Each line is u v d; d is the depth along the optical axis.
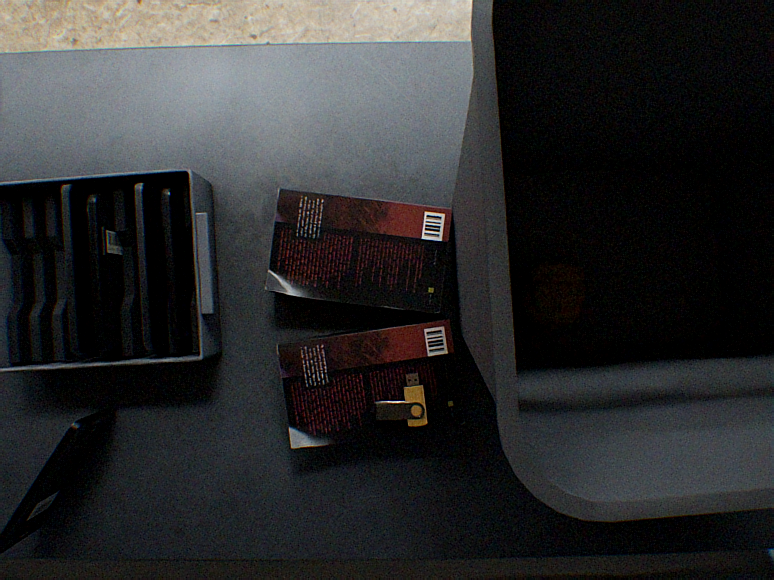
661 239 0.582
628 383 0.423
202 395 0.587
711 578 0.625
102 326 0.512
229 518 0.587
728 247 0.562
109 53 0.587
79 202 0.524
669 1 0.280
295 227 0.550
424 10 0.817
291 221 0.550
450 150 0.587
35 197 0.547
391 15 0.817
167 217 0.512
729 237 0.560
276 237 0.550
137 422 0.587
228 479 0.587
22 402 0.587
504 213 0.227
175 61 0.587
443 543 0.587
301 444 0.543
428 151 0.587
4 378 0.587
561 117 0.433
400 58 0.587
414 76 0.587
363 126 0.587
